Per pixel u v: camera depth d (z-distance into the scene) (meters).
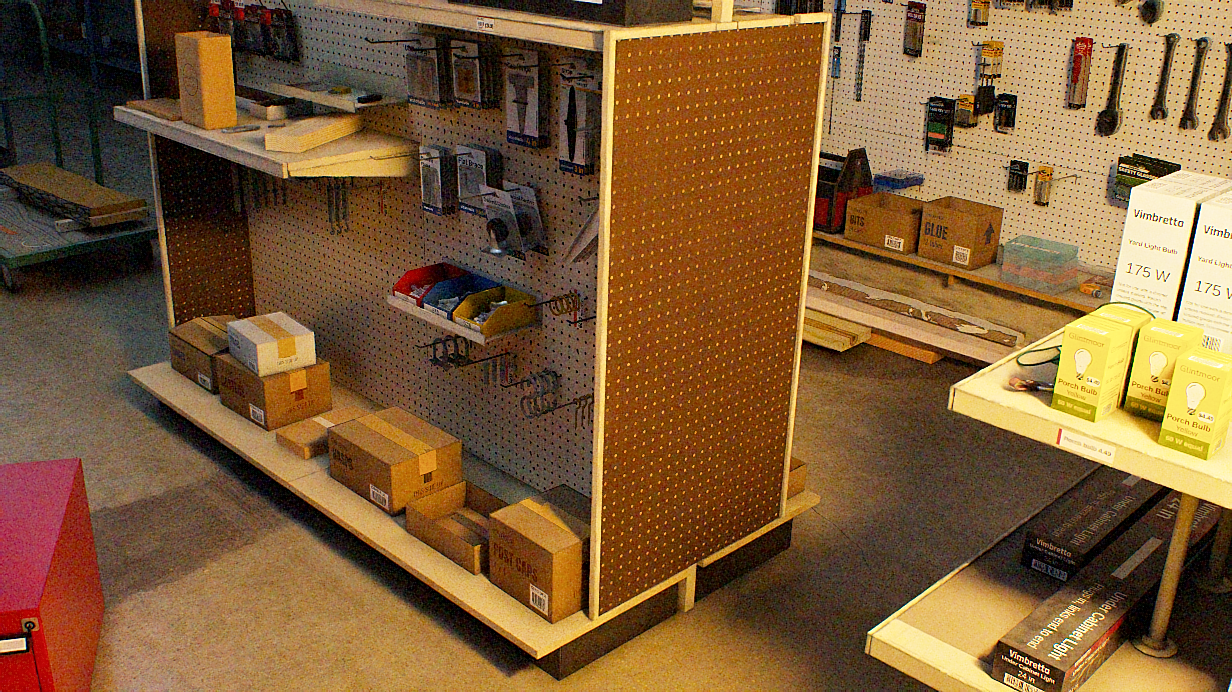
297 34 3.045
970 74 4.239
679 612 2.532
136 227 4.456
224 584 2.570
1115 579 1.659
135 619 2.434
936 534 2.873
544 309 2.596
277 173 2.549
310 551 2.711
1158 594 1.586
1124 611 1.583
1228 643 1.622
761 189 2.287
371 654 2.357
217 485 2.988
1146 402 1.479
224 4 3.145
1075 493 2.032
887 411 3.550
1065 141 4.047
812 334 3.956
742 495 2.550
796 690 2.293
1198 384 1.359
